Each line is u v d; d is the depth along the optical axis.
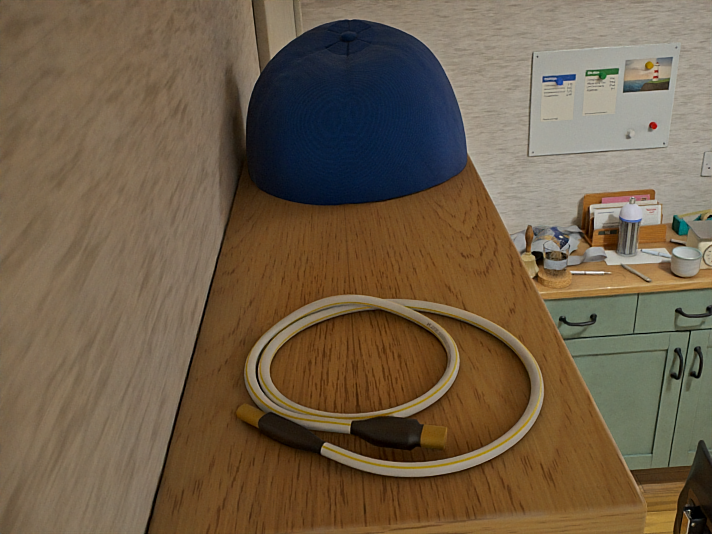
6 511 0.195
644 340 2.442
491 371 0.395
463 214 0.570
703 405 2.582
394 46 0.627
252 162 0.643
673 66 2.454
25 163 0.222
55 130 0.247
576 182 2.631
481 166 2.589
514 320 0.437
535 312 0.443
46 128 0.240
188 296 0.430
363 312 0.454
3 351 0.200
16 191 0.214
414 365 0.403
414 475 0.328
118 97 0.321
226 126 0.621
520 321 0.435
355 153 0.590
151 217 0.361
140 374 0.324
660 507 2.691
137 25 0.360
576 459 0.335
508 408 0.368
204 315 0.463
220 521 0.314
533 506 0.312
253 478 0.335
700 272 2.387
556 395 0.375
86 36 0.285
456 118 0.637
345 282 0.488
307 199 0.602
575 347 2.443
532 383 0.376
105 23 0.310
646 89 2.484
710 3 2.377
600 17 2.383
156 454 0.340
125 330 0.307
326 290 0.480
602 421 0.356
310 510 0.317
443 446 0.336
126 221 0.320
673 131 2.562
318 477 0.334
